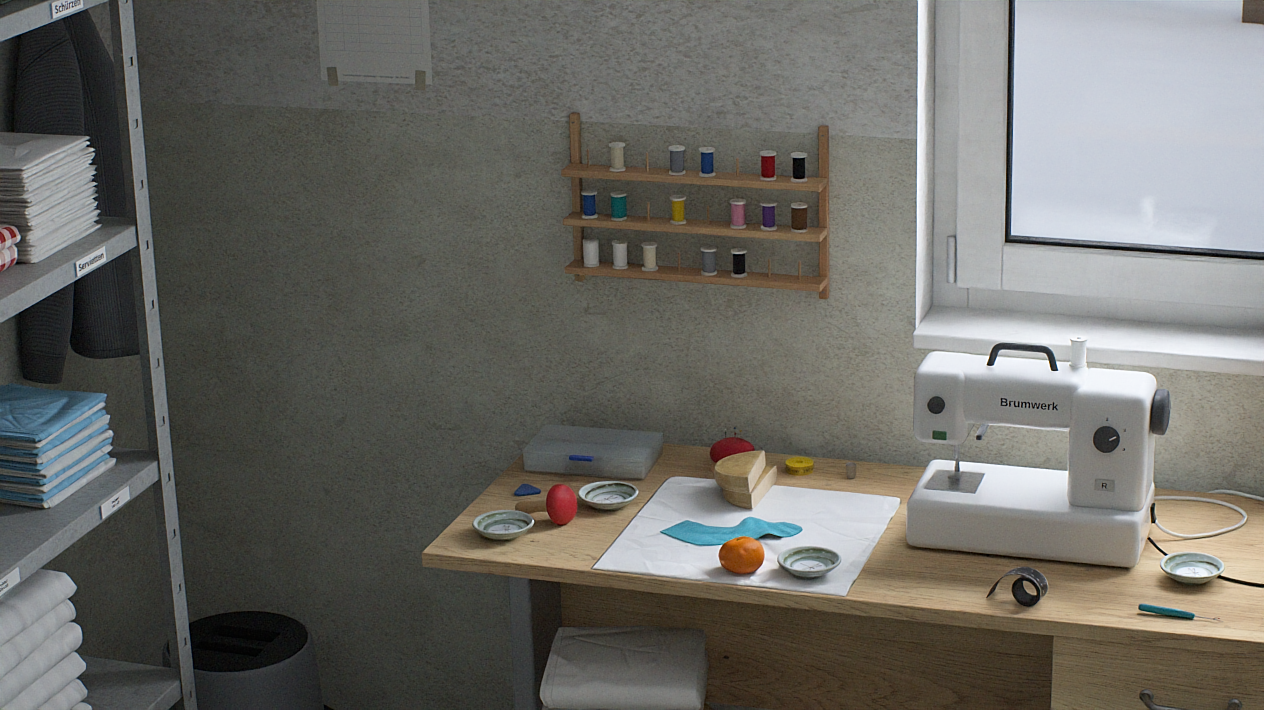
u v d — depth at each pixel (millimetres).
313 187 4384
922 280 4139
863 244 4098
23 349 4151
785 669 4165
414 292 4388
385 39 4248
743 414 4265
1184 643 3506
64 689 3743
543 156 4227
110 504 3705
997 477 3860
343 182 4362
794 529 3892
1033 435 4112
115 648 4567
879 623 4083
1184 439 4032
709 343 4242
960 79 4071
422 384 4443
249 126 4385
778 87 4057
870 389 4177
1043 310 4175
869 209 4076
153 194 4492
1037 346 3736
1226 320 4081
